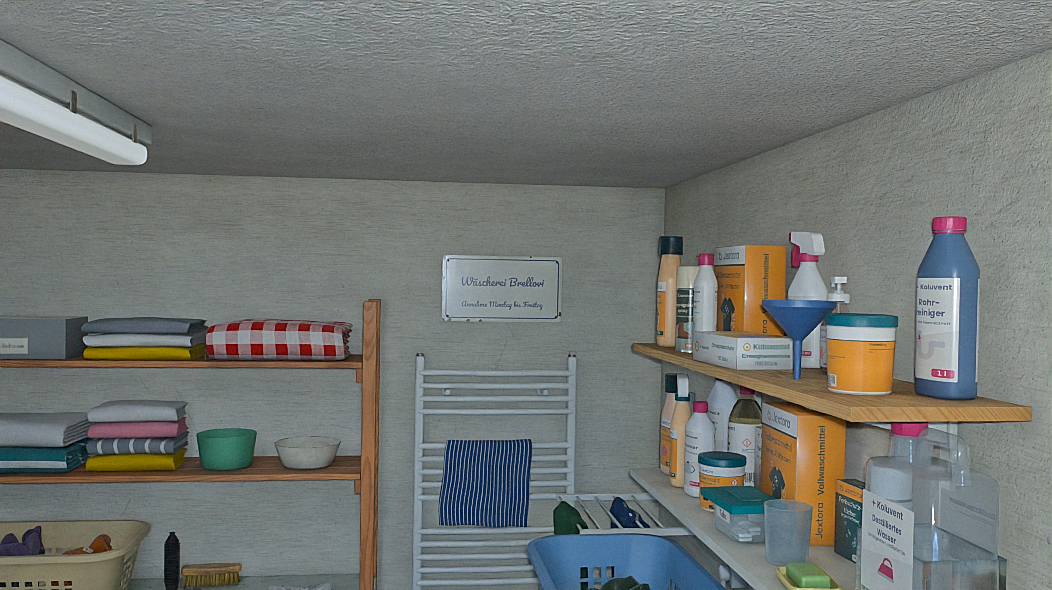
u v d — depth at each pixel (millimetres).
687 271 2082
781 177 2097
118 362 2583
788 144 2060
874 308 1664
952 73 1357
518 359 3032
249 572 2935
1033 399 1234
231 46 1268
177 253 2887
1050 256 1205
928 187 1494
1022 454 1254
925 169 1504
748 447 2074
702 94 1538
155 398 2887
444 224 2992
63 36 1230
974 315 1274
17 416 2702
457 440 2933
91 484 2868
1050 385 1201
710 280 1969
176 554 2740
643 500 3096
